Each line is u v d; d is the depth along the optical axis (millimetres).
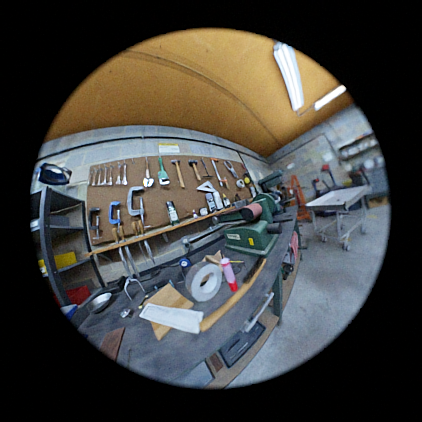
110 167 410
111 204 375
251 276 217
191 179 795
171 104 555
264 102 663
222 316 135
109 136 430
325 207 588
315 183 1511
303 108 608
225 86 470
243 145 1718
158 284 317
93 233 300
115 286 235
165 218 604
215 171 985
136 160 554
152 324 111
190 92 485
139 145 603
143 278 389
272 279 195
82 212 267
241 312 133
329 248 586
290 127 1139
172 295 240
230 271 217
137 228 444
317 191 1446
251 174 1515
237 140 1507
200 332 99
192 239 662
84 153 290
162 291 260
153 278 385
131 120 513
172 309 172
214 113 823
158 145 709
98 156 375
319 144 1086
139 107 434
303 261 737
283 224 550
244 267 317
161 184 599
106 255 310
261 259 290
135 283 328
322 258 562
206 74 329
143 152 618
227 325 108
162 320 128
